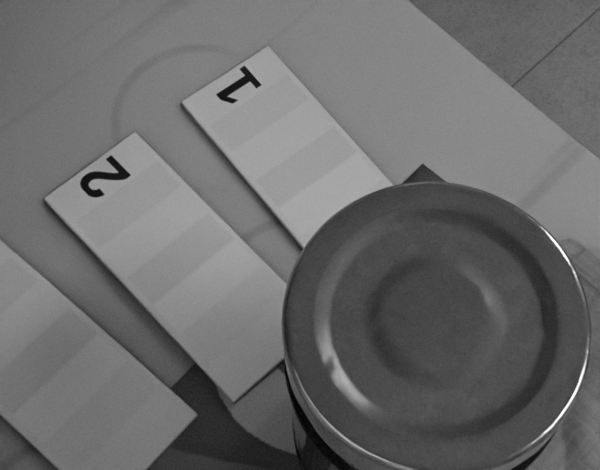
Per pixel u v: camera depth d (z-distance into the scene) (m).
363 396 0.241
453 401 0.241
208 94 0.382
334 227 0.257
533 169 0.375
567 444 0.333
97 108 0.381
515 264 0.255
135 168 0.369
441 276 0.253
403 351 0.245
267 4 0.402
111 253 0.355
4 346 0.342
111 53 0.391
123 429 0.331
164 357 0.344
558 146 0.379
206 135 0.378
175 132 0.378
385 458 0.234
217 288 0.350
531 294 0.252
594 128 1.315
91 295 0.352
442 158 0.376
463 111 0.384
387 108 0.384
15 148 0.374
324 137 0.375
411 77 0.390
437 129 0.381
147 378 0.338
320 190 0.366
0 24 0.395
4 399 0.335
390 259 0.255
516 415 0.239
